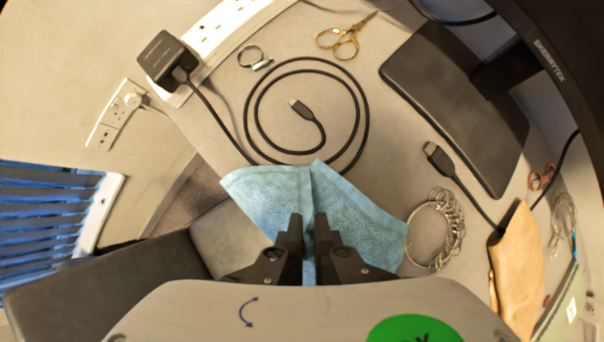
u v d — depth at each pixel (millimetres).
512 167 177
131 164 580
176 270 380
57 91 207
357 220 130
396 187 196
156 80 146
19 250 231
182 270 396
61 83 207
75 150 332
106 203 545
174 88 171
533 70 103
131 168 591
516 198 186
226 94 210
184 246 447
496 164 179
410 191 195
